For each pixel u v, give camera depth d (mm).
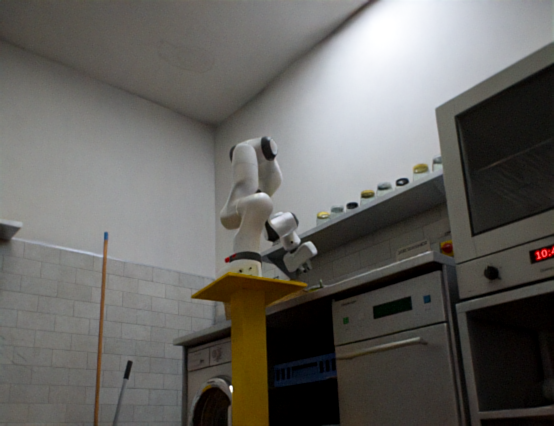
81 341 3113
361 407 1850
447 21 2597
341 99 3104
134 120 3718
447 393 1605
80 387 3048
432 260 1667
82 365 3084
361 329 1901
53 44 3276
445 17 2610
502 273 1561
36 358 2928
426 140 2586
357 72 3034
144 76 3588
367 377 1850
